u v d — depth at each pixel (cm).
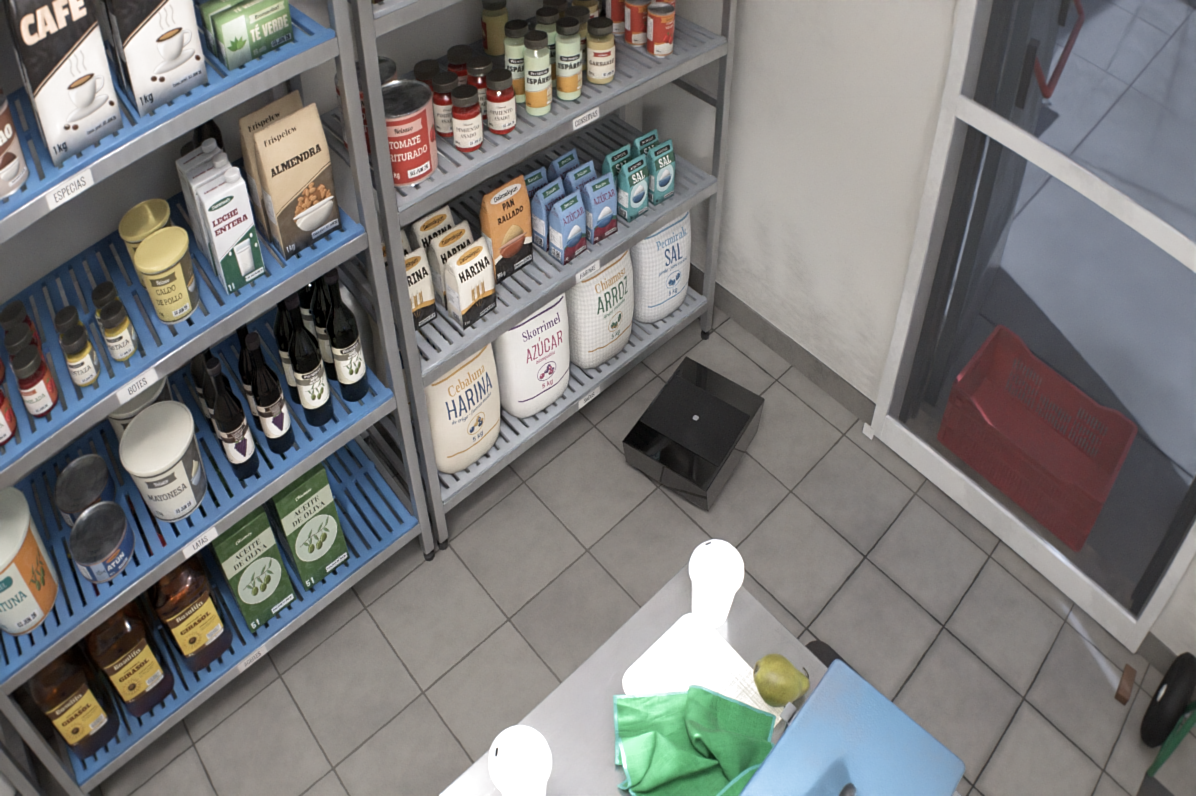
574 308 254.8
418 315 215.4
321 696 213.5
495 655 223.1
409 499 256.4
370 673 218.6
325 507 207.4
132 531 173.3
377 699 213.7
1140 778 191.5
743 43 252.7
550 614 231.4
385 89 183.7
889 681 216.4
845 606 232.0
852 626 227.7
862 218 244.7
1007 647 221.0
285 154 158.7
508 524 250.8
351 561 221.6
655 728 116.3
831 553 243.6
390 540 226.3
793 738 96.1
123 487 183.0
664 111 293.5
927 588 234.9
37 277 169.2
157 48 128.6
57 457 188.5
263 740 204.4
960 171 208.8
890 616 229.4
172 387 207.2
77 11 114.8
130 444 170.2
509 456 248.3
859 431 274.2
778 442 271.3
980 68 203.5
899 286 243.7
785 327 290.1
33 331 147.8
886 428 265.8
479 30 235.4
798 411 280.0
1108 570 214.8
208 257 166.0
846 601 233.0
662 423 258.7
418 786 198.9
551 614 231.4
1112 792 190.1
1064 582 228.5
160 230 154.9
